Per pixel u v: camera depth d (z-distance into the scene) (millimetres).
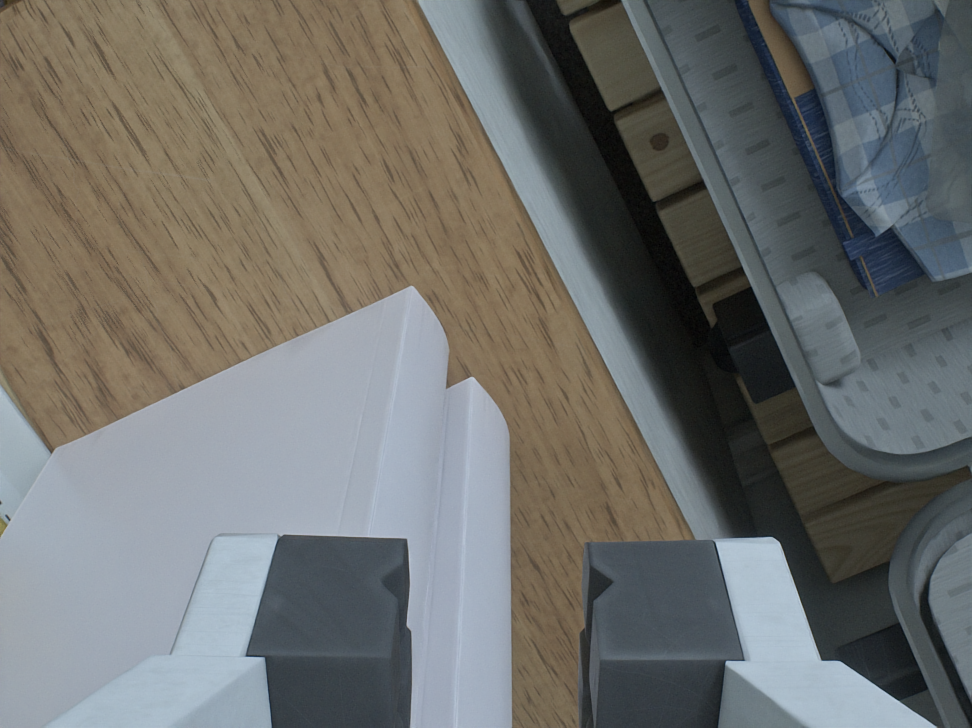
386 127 364
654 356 737
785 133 669
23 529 358
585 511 417
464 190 372
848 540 812
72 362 395
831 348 668
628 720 85
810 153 643
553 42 1097
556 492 414
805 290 678
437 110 362
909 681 589
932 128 626
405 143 366
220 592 89
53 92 359
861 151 636
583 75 1109
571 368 396
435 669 273
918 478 619
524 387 399
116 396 400
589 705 98
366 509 272
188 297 386
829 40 612
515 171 508
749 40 648
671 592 90
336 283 384
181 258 381
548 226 532
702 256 732
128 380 397
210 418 364
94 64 356
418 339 360
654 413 609
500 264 382
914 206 646
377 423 308
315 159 368
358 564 93
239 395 369
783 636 85
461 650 276
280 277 383
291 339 392
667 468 564
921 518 613
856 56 615
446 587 299
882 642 598
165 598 278
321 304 387
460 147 367
